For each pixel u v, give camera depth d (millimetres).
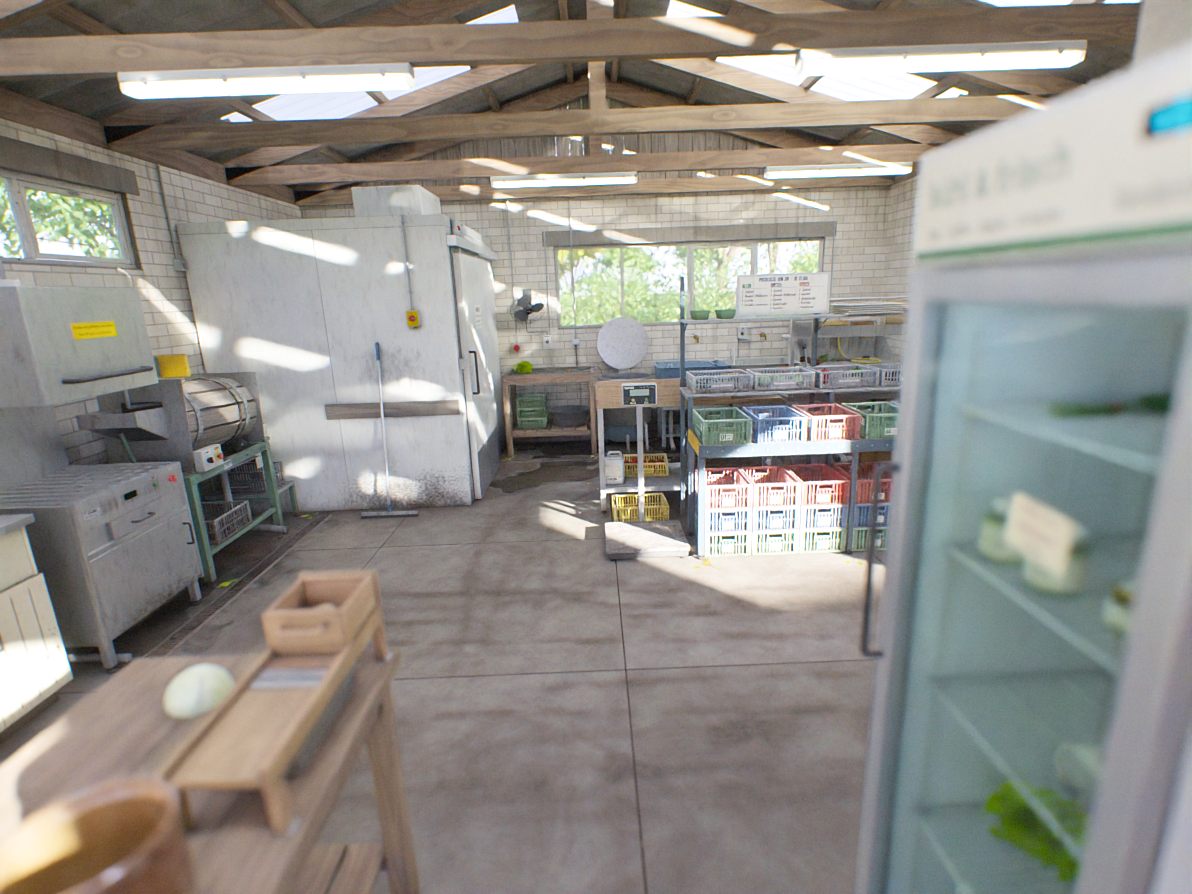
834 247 6785
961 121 4045
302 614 1353
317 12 3792
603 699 2630
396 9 3810
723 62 5359
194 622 3392
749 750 2310
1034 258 791
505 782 2200
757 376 4144
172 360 4192
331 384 4870
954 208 954
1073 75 4112
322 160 6217
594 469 6062
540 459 6482
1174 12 1221
